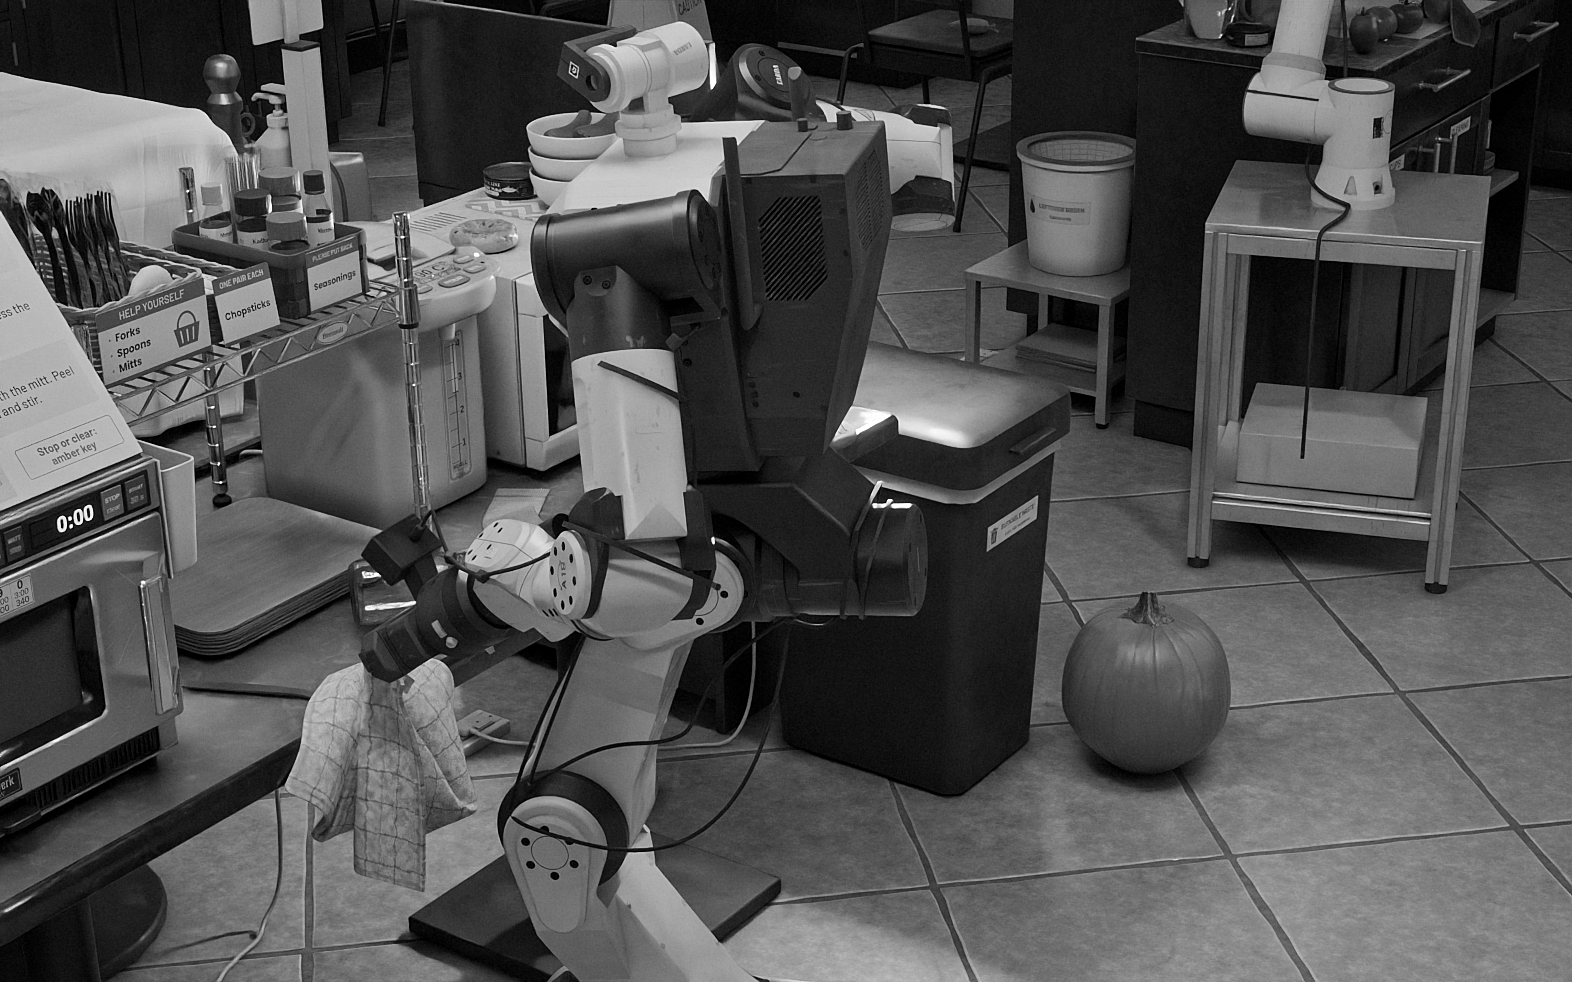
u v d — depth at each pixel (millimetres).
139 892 3553
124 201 3140
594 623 2157
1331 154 4419
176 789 2449
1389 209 4417
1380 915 3516
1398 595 4491
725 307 2262
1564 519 4800
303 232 2687
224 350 3326
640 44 2303
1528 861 3645
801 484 2402
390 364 2946
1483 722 4043
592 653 2495
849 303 2276
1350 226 4323
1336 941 3456
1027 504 3763
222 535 2954
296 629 2780
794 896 3580
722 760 3954
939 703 3767
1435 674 4202
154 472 2374
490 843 3725
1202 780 3877
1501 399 5406
